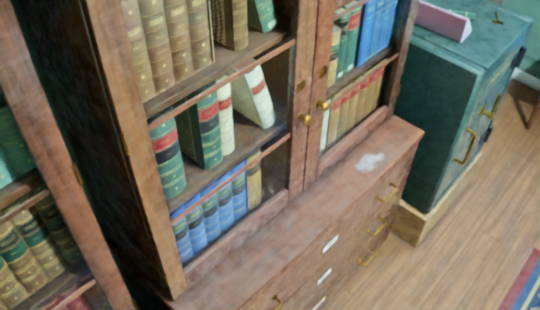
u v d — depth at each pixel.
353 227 1.738
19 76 0.627
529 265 2.302
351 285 2.242
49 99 1.073
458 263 2.322
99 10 0.672
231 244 1.376
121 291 1.076
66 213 0.825
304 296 1.727
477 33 1.827
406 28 1.534
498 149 2.902
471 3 2.008
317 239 1.475
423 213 2.247
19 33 0.596
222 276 1.357
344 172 1.646
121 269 1.622
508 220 2.510
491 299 2.176
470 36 1.808
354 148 1.730
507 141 2.954
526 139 2.970
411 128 1.809
